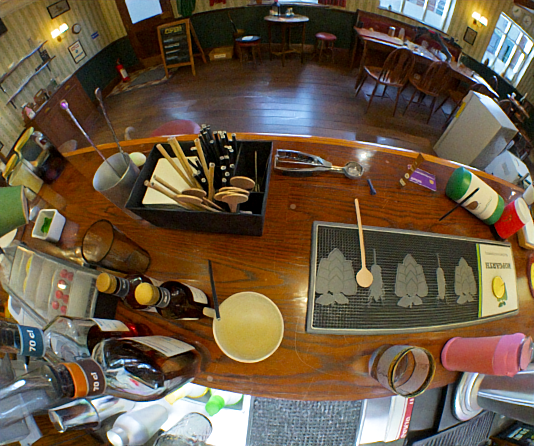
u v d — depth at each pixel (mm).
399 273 348
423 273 345
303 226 407
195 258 390
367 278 346
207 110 2162
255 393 290
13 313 520
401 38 1726
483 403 169
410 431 244
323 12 2083
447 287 328
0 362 428
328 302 336
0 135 912
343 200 427
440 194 427
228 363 313
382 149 486
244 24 2408
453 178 400
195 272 379
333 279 351
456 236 368
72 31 1271
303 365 307
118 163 367
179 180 364
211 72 2601
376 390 278
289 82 2349
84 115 2133
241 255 389
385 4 1719
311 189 440
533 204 371
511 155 1245
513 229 303
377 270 353
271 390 292
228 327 315
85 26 1461
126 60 2804
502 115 960
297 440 367
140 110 2326
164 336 287
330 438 362
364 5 1797
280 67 2554
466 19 1148
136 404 404
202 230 404
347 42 2502
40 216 410
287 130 1947
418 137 1911
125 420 267
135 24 2098
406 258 358
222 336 290
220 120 2063
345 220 409
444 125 1940
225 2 1965
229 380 300
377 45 1648
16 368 534
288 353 317
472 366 196
